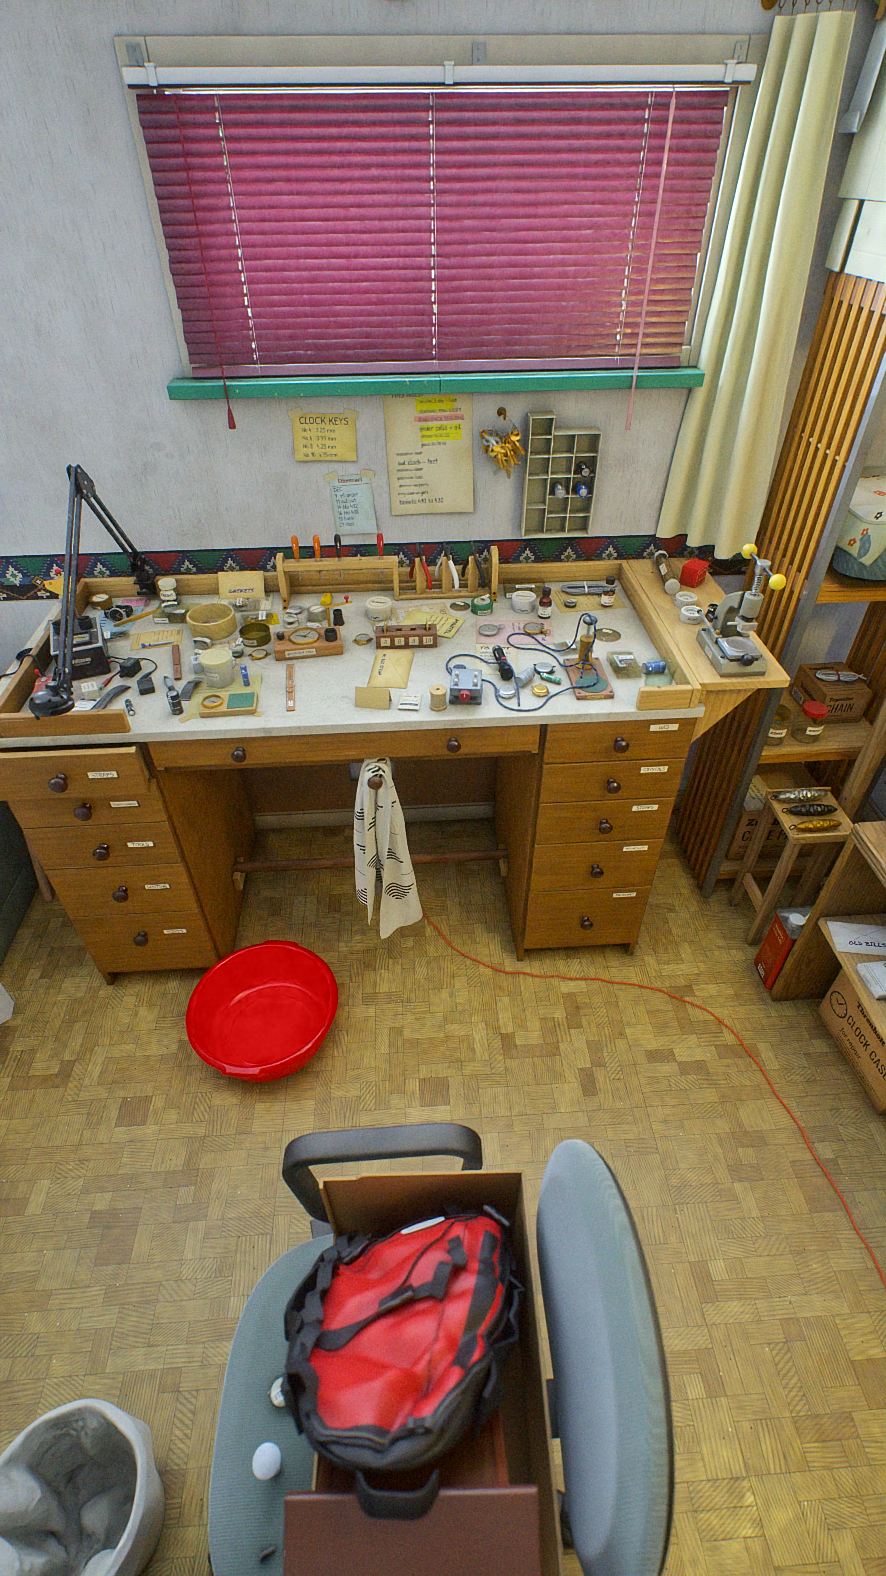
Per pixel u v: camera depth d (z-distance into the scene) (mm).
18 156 1411
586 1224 804
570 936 2082
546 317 1602
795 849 1940
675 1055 1949
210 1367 1456
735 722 2060
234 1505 957
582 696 1592
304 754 1595
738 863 2293
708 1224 1643
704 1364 1454
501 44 1344
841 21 1290
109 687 1649
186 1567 1251
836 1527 1281
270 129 1376
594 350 1649
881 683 1998
